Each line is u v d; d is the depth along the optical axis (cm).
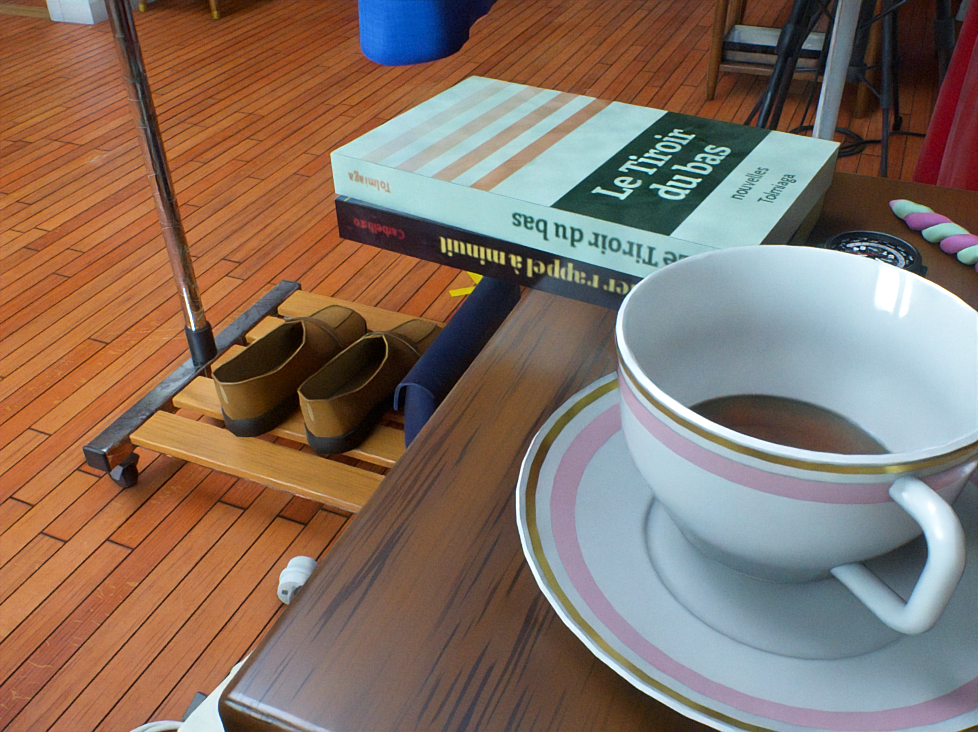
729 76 226.2
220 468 100.8
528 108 41.6
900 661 20.9
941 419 23.0
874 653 21.2
